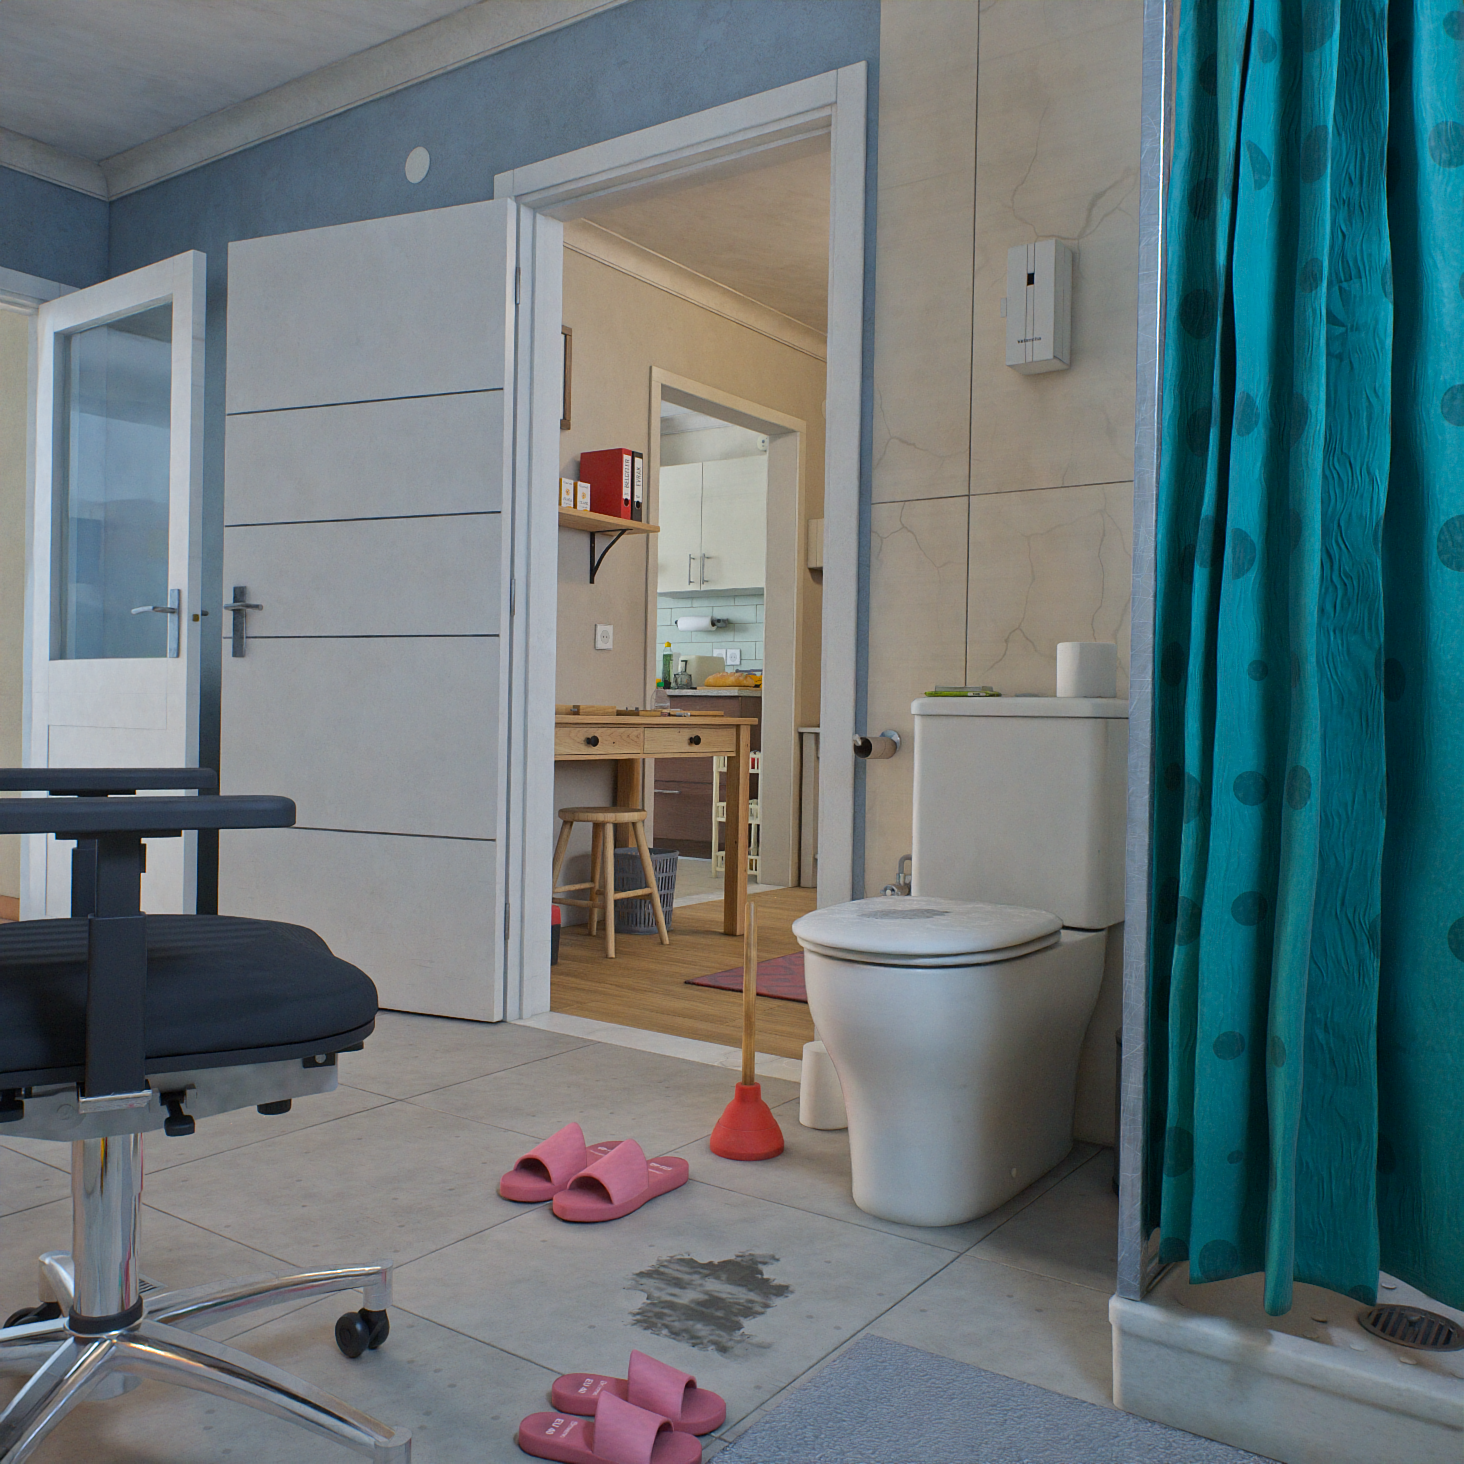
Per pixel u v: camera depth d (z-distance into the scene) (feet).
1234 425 4.517
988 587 8.283
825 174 13.766
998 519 8.246
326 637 11.181
